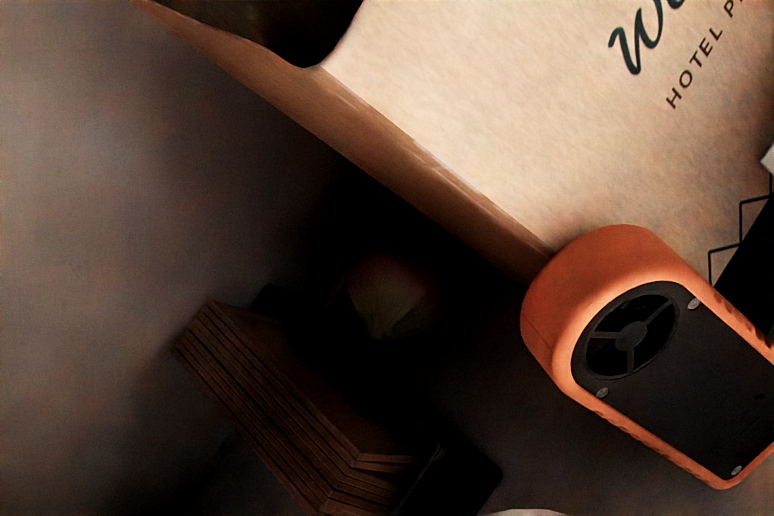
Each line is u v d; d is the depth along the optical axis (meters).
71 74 0.418
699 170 0.327
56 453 0.482
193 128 0.455
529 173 0.285
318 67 0.241
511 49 0.269
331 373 0.456
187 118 0.452
